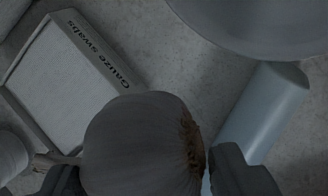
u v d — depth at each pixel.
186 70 0.307
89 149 0.116
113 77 0.291
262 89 0.237
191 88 0.311
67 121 0.320
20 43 0.352
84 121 0.314
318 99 0.279
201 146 0.136
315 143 0.293
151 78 0.320
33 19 0.337
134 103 0.119
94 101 0.303
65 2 0.320
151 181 0.107
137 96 0.128
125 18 0.307
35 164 0.142
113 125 0.113
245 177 0.098
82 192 0.127
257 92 0.239
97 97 0.301
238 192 0.092
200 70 0.303
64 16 0.294
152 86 0.322
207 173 0.272
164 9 0.294
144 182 0.107
